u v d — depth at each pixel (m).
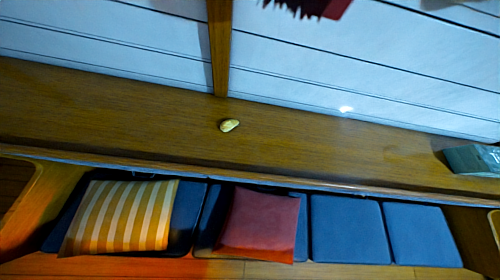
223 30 0.261
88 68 0.412
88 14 0.272
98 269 0.865
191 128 0.398
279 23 0.256
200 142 0.386
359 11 0.229
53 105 0.359
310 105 0.483
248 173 0.334
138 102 0.403
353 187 0.367
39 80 0.379
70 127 0.344
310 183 0.353
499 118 0.451
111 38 0.315
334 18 0.163
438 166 0.503
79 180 0.696
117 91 0.406
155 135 0.372
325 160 0.431
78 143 0.333
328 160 0.433
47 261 0.842
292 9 0.151
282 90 0.423
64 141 0.330
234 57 0.332
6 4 0.269
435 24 0.236
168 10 0.253
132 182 0.655
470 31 0.241
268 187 0.931
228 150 0.391
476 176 0.515
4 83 0.360
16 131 0.321
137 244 0.558
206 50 0.321
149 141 0.363
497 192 0.500
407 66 0.312
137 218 0.578
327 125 0.492
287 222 0.671
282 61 0.330
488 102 0.391
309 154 0.430
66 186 0.644
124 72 0.414
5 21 0.302
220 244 0.618
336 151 0.453
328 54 0.303
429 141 0.549
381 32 0.255
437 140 0.560
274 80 0.388
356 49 0.287
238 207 0.675
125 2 0.249
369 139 0.499
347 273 1.084
